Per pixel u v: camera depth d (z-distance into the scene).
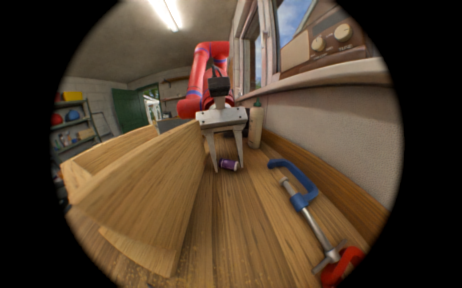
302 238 0.055
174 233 0.056
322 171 0.113
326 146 0.115
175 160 0.084
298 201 0.092
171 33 0.576
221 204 0.121
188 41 0.832
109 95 0.974
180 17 0.374
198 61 0.357
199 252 0.056
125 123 1.406
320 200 0.094
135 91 1.577
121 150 0.087
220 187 0.154
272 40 0.255
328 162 0.110
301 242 0.051
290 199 0.106
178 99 2.045
